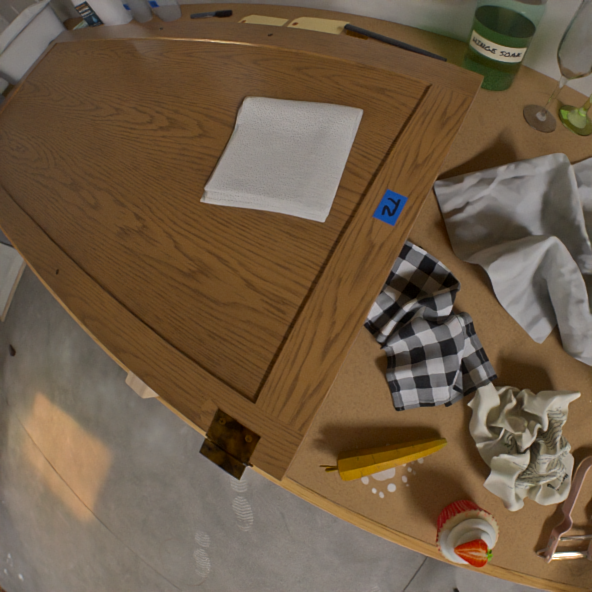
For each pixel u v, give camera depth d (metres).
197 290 0.296
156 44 0.413
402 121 0.324
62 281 0.310
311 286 0.289
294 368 0.269
